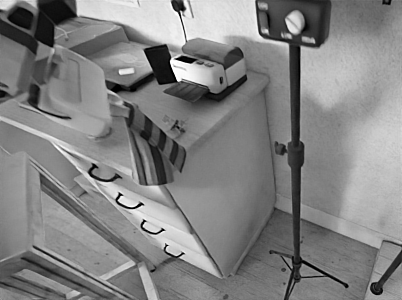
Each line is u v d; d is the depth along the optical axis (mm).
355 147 1021
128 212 1018
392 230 1314
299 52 373
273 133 1165
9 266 536
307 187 1357
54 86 361
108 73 847
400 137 902
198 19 902
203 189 834
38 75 856
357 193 1220
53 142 763
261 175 1221
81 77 421
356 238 1487
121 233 1506
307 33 326
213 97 803
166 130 723
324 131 1029
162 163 566
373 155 1012
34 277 1335
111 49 965
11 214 588
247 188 1129
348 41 745
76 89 394
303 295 1295
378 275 1233
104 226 998
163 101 817
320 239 1498
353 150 1037
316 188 1329
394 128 886
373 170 1069
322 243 1482
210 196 885
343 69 811
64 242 1464
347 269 1384
